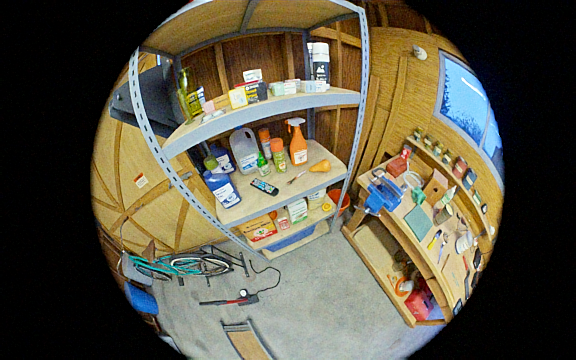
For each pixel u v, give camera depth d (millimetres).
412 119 667
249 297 863
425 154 669
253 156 682
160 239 813
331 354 343
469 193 267
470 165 264
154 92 207
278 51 535
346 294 873
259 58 528
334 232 1381
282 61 597
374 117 1027
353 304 777
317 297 894
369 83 830
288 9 170
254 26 283
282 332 615
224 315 681
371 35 466
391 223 605
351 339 460
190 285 849
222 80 474
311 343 499
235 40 371
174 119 434
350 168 685
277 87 337
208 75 456
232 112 273
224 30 225
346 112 1099
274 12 183
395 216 526
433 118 482
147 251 393
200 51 312
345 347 389
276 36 446
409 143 788
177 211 795
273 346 466
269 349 426
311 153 843
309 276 1062
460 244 212
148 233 656
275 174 725
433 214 461
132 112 105
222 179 474
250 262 1160
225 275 1045
